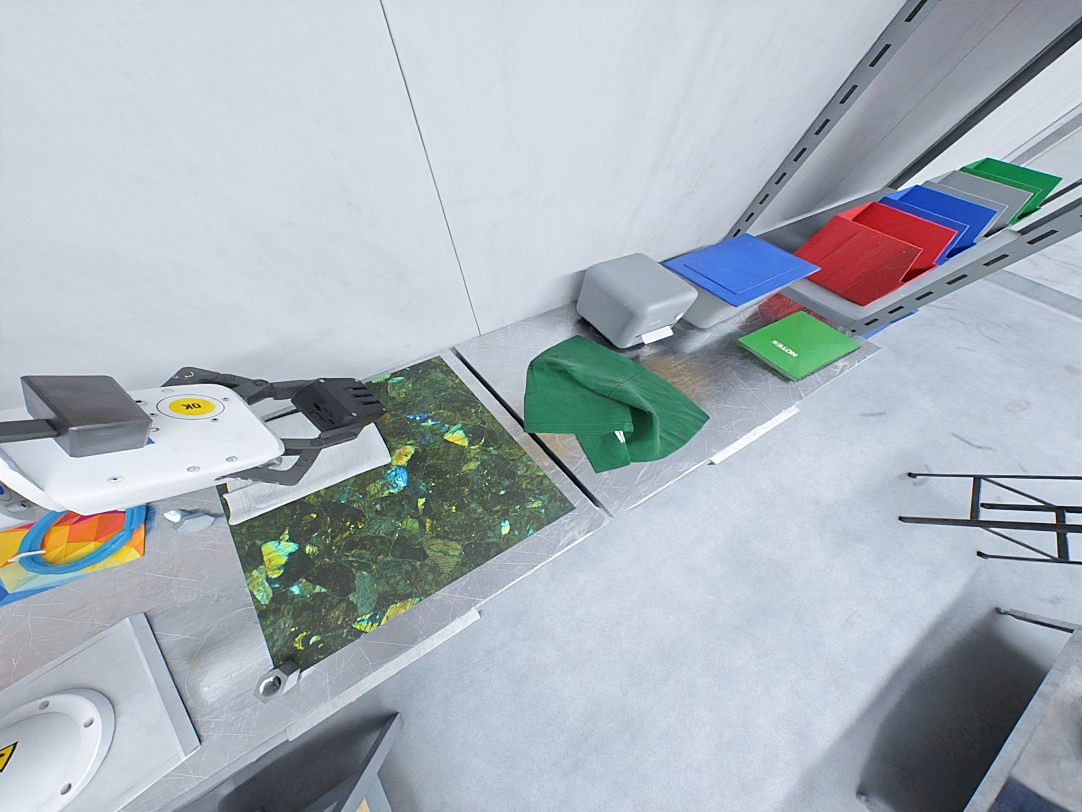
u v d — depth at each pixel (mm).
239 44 155
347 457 379
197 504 355
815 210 760
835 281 587
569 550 1153
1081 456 1427
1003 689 974
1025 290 2014
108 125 157
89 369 258
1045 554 1008
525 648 995
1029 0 436
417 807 812
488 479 378
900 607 1085
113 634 279
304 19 158
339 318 338
